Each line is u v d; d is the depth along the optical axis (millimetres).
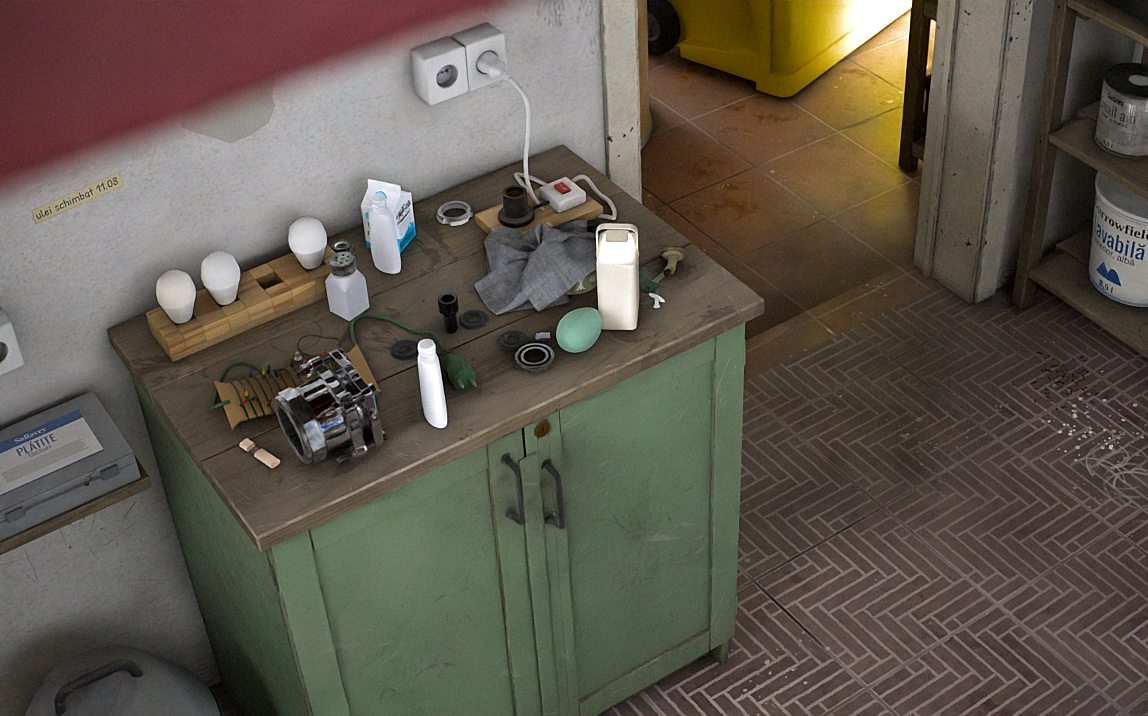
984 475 3444
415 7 150
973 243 3799
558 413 2385
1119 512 3342
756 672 3054
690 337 2439
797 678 3039
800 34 4550
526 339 2428
